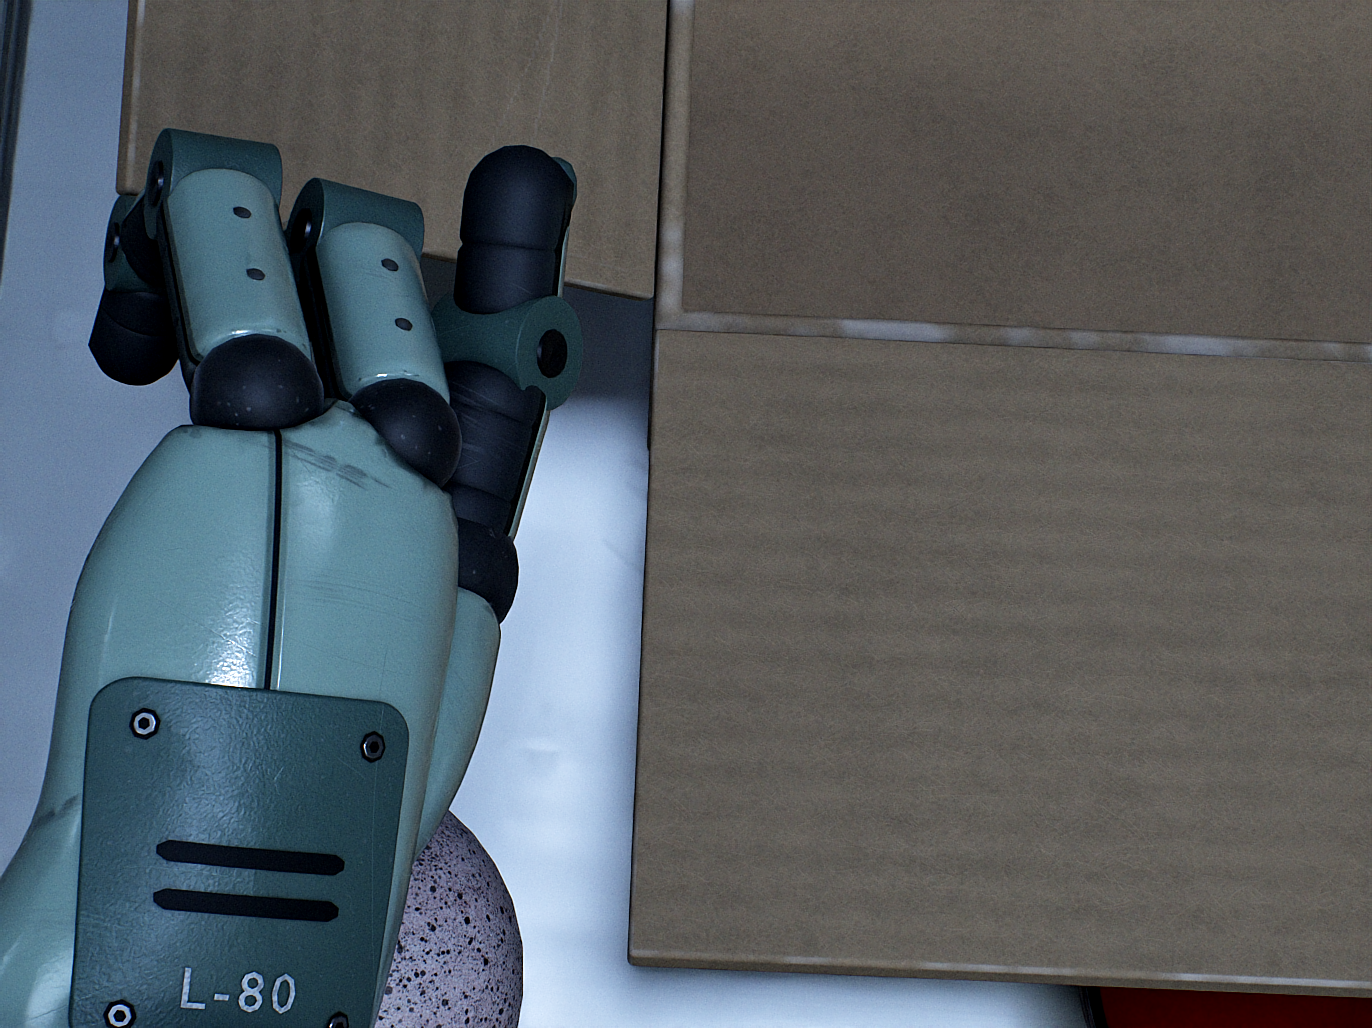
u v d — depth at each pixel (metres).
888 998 0.637
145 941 0.348
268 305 0.373
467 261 0.401
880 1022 0.636
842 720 0.467
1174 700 0.472
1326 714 0.471
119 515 0.362
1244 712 0.471
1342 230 0.653
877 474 0.494
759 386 0.503
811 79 0.654
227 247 0.380
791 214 0.651
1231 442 0.501
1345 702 0.473
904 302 0.649
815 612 0.478
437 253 0.488
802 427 0.499
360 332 0.382
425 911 0.582
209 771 0.351
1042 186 0.653
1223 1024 0.624
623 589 0.646
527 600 0.645
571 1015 0.635
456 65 0.492
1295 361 0.511
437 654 0.370
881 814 0.458
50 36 0.658
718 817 0.457
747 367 0.505
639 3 0.517
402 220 0.402
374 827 0.361
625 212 0.512
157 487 0.360
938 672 0.473
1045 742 0.466
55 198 0.653
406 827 0.367
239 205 0.387
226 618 0.355
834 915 0.448
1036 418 0.502
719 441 0.496
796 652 0.474
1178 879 0.454
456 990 0.583
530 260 0.399
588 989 0.636
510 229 0.398
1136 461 0.498
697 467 0.493
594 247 0.507
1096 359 0.509
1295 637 0.479
